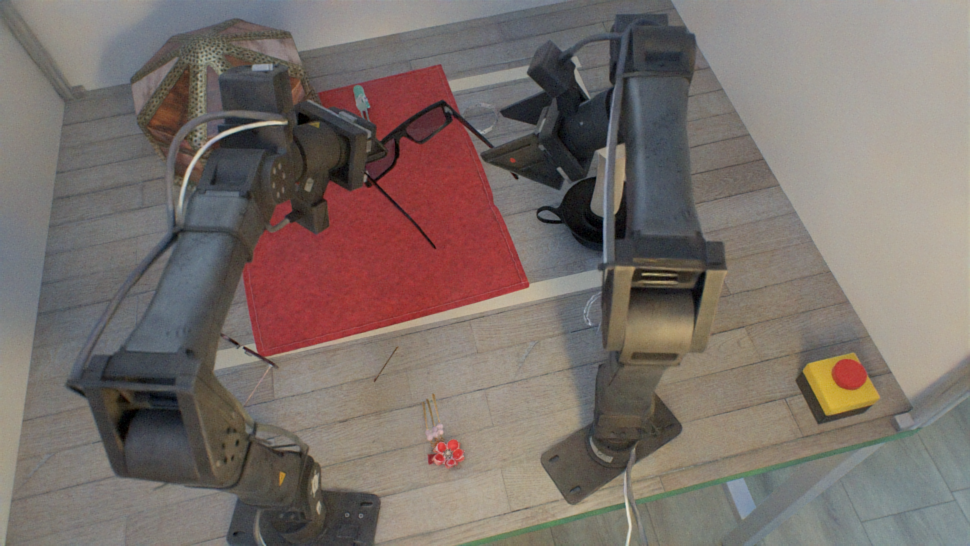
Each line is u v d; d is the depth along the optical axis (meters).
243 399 1.011
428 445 0.963
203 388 0.535
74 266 1.150
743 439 0.949
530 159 0.810
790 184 1.144
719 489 1.798
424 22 1.419
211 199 0.635
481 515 0.910
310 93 1.196
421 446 0.963
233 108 0.704
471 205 1.177
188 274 0.588
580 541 1.745
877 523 1.739
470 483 0.933
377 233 1.154
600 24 1.413
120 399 0.566
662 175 0.596
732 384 0.992
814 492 1.228
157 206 1.210
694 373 1.003
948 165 0.805
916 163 0.854
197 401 0.526
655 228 0.569
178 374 0.524
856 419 0.957
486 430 0.971
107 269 1.144
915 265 0.895
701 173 1.197
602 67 1.347
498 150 0.814
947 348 0.872
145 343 0.544
